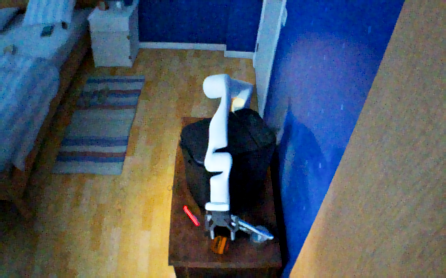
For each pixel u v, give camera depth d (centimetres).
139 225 200.6
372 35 84.8
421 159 33.1
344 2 104.2
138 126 256.1
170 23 316.7
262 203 174.0
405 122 37.5
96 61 287.1
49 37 228.6
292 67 172.9
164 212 211.8
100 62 293.2
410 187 34.6
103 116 253.8
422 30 34.9
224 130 135.2
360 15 92.1
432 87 32.2
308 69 143.3
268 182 183.9
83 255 174.9
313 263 69.5
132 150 239.1
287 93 181.8
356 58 94.7
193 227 155.8
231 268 153.5
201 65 325.8
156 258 188.8
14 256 155.4
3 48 204.5
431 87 32.4
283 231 179.5
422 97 34.1
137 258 185.2
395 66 41.4
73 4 247.4
